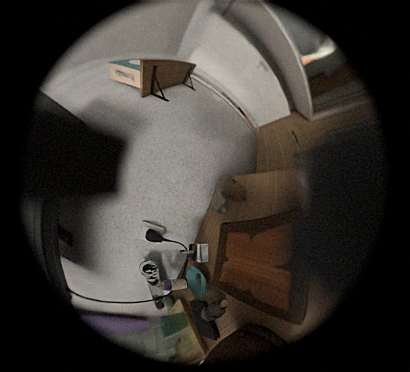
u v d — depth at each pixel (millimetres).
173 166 251
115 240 91
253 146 674
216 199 233
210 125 361
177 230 232
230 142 436
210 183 326
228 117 484
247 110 1029
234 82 570
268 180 146
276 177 129
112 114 95
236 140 482
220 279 72
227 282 59
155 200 208
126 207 149
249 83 485
